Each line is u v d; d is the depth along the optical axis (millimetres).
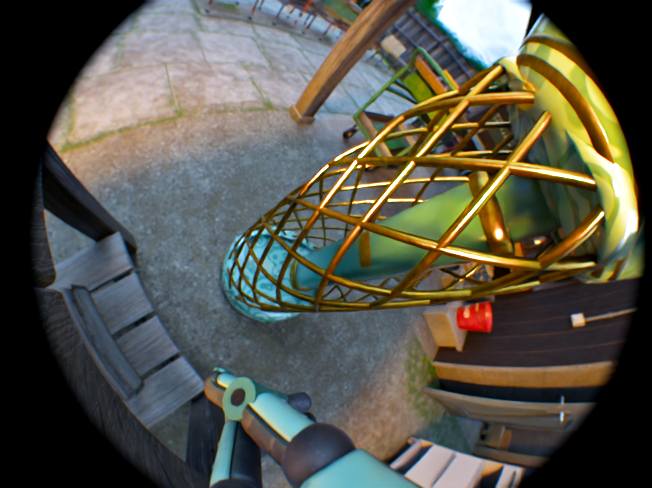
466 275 303
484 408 891
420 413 1125
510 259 95
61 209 153
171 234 607
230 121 884
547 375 650
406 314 1309
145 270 514
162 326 354
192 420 267
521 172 82
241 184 847
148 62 590
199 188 717
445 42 3012
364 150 192
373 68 2944
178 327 536
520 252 1284
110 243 313
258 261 348
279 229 305
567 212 91
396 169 1863
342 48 743
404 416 1024
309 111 1136
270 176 957
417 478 573
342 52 756
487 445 1536
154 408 260
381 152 1343
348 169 202
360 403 873
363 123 1319
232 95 929
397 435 937
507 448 1422
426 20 2898
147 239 542
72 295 189
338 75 897
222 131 843
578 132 51
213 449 184
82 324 178
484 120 184
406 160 146
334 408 781
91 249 273
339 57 782
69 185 152
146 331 323
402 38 3567
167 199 620
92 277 263
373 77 2658
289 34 1593
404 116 171
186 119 724
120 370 220
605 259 56
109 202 459
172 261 587
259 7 1411
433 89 878
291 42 1543
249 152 915
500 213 185
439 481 507
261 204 886
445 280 1764
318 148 1243
